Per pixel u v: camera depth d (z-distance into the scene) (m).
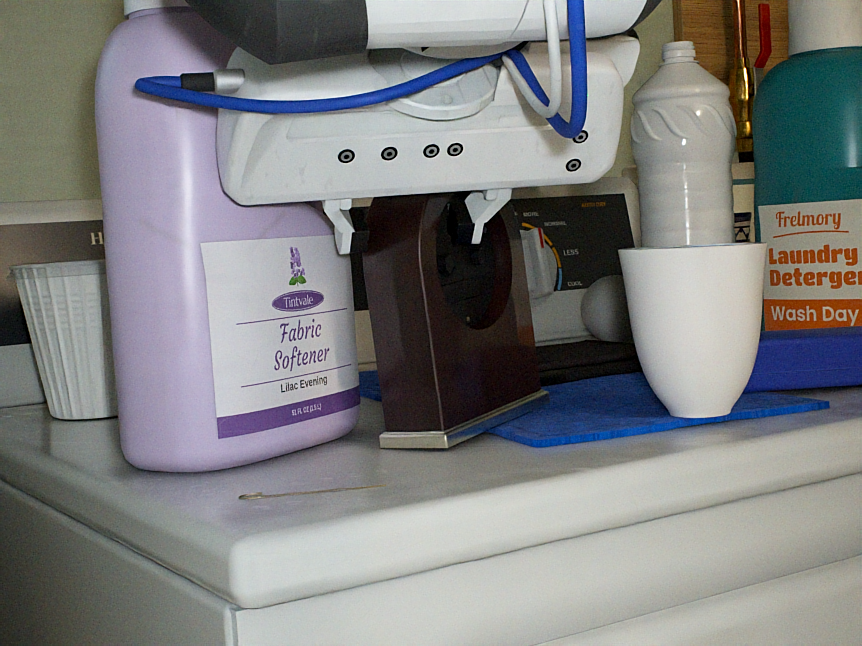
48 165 1.244
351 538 0.518
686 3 1.646
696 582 0.634
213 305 0.637
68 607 0.710
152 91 0.568
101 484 0.646
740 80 1.651
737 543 0.648
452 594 0.558
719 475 0.624
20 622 0.812
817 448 0.660
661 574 0.622
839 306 0.967
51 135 1.244
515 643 0.577
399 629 0.544
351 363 0.728
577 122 0.469
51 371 0.884
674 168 1.034
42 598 0.758
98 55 1.267
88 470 0.681
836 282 0.967
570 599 0.593
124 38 0.641
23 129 1.230
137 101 0.632
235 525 0.523
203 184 0.633
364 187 0.627
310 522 0.519
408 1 0.415
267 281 0.661
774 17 1.730
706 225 1.035
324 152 0.605
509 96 0.607
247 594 0.496
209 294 0.636
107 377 0.882
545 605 0.585
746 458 0.634
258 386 0.656
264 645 0.511
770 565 0.661
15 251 1.018
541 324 1.266
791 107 0.983
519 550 0.576
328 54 0.435
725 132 1.035
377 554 0.524
